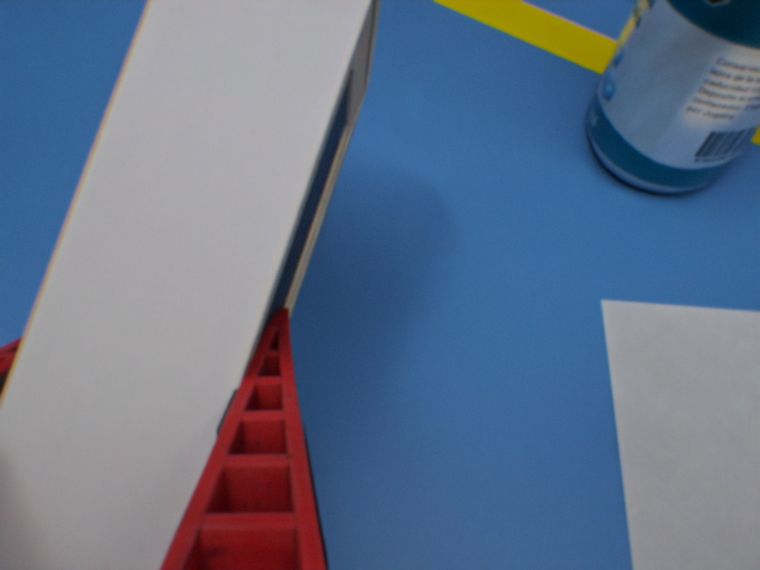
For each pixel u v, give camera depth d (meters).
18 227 0.257
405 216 0.269
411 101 0.301
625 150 0.263
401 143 0.289
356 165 0.281
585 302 0.254
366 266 0.256
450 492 0.215
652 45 0.227
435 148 0.288
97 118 0.287
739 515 0.216
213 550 0.079
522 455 0.223
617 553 0.208
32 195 0.265
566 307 0.252
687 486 0.220
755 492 0.220
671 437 0.228
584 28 0.333
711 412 0.233
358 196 0.273
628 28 0.242
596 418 0.231
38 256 0.251
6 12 0.318
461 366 0.238
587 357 0.242
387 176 0.279
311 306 0.247
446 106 0.301
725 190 0.285
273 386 0.120
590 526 0.212
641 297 0.256
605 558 0.208
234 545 0.079
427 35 0.324
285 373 0.123
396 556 0.205
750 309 0.256
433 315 0.247
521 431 0.227
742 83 0.217
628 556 0.208
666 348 0.245
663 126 0.243
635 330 0.248
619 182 0.284
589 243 0.267
